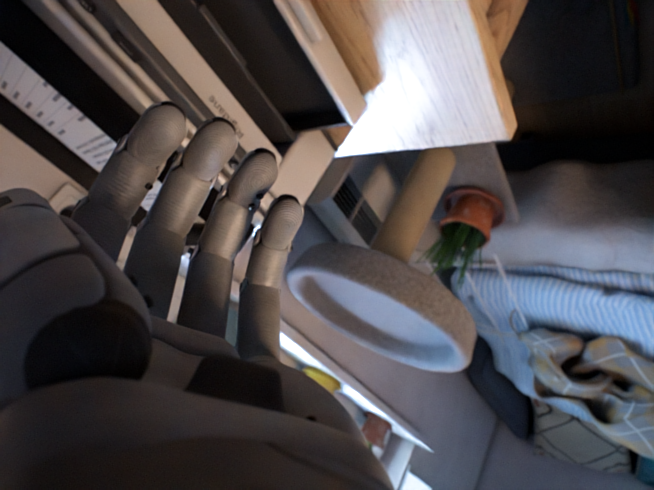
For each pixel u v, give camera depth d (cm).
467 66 33.7
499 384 160.8
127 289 6.8
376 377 129.7
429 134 42.0
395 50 35.7
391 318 70.7
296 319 101.8
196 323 13.0
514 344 130.8
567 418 166.5
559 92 104.8
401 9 32.4
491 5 40.4
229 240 15.0
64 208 64.0
